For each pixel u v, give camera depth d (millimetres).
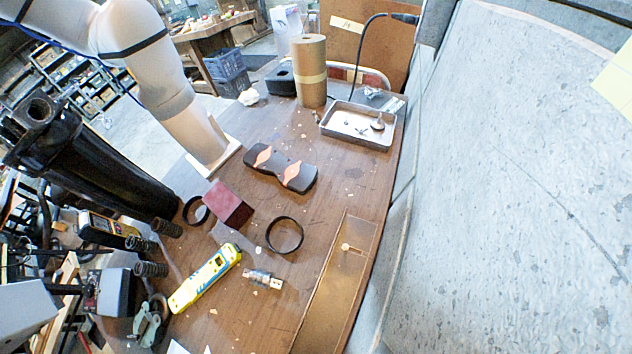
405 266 142
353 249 266
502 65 71
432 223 123
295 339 177
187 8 3054
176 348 162
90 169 124
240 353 175
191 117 249
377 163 356
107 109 2219
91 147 124
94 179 131
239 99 465
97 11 72
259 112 450
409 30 493
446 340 55
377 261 249
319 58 338
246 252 259
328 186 327
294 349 183
